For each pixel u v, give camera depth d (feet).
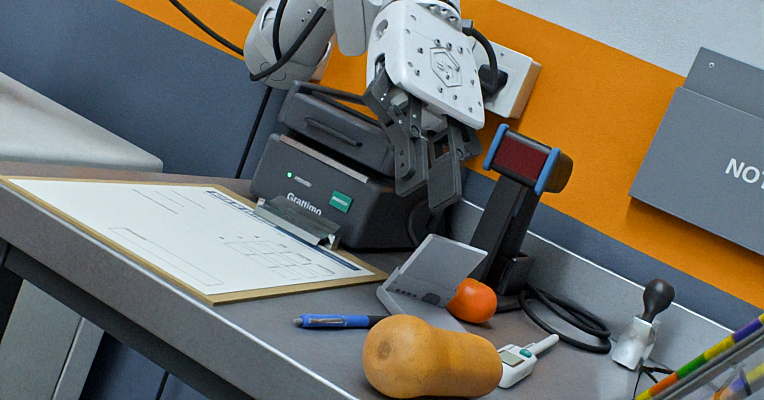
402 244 4.023
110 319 2.841
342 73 4.671
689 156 3.933
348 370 2.549
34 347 4.527
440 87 2.898
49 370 4.678
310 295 3.022
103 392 5.239
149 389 5.117
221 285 2.739
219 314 2.564
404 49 2.880
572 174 4.213
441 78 2.931
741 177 3.852
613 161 4.142
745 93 3.923
